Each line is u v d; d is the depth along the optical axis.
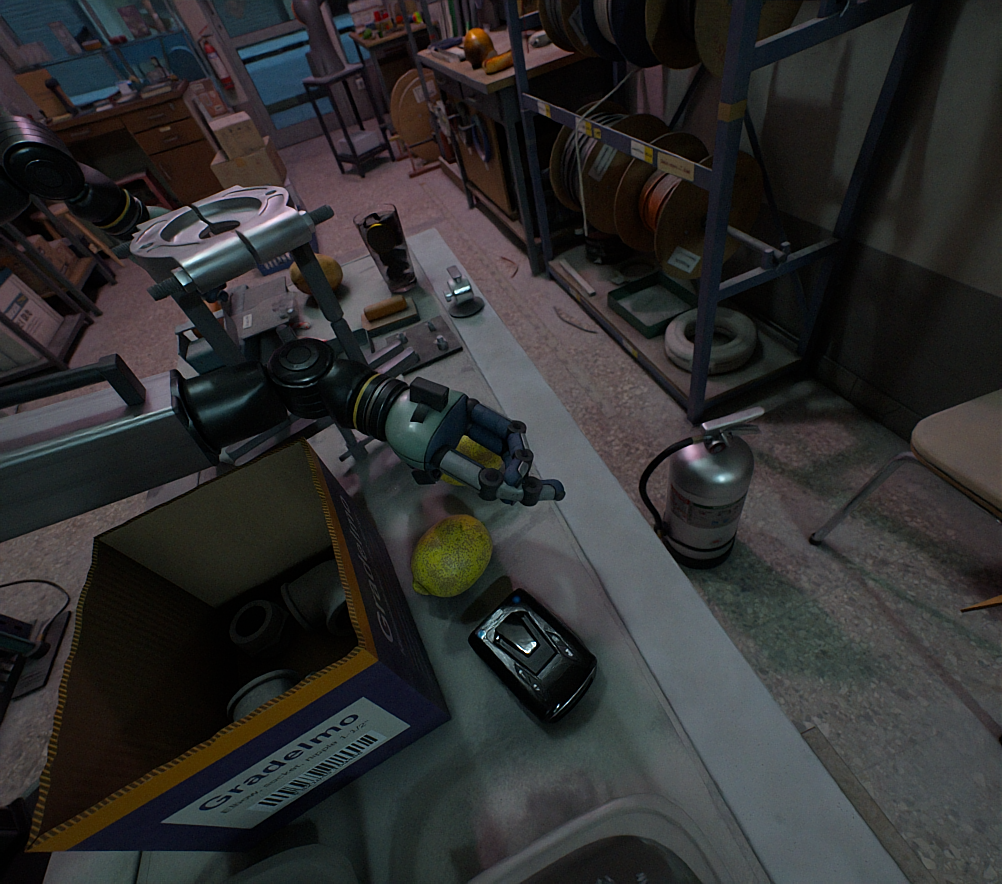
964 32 0.976
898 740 0.985
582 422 1.736
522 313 2.277
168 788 0.290
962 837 0.889
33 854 0.943
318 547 0.539
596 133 1.449
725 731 0.383
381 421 0.423
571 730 0.411
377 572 0.448
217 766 0.300
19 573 1.819
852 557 1.232
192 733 0.405
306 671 0.490
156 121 3.619
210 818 0.339
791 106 1.347
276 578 0.539
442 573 0.471
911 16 0.989
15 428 0.379
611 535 0.518
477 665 0.463
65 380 0.363
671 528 1.236
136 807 0.287
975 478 0.824
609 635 0.456
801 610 1.174
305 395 0.435
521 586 0.507
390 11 4.373
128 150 4.097
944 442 0.876
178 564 0.467
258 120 5.253
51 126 3.468
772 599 1.204
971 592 1.131
